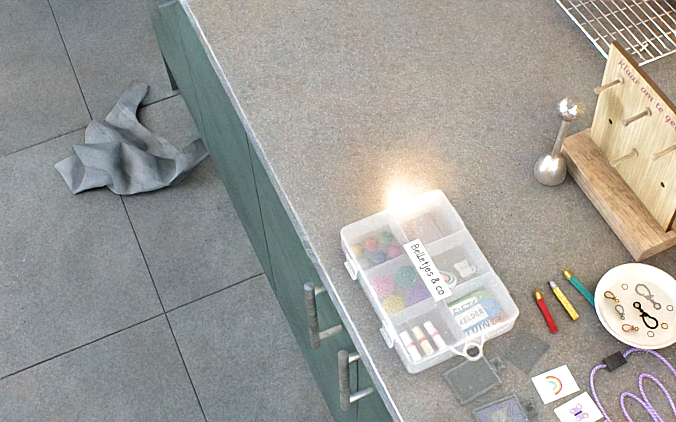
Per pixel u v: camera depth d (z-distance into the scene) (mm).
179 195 2014
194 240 1942
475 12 1065
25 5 2401
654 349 801
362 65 1017
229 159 1551
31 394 1734
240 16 1069
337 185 917
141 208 1995
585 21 1053
